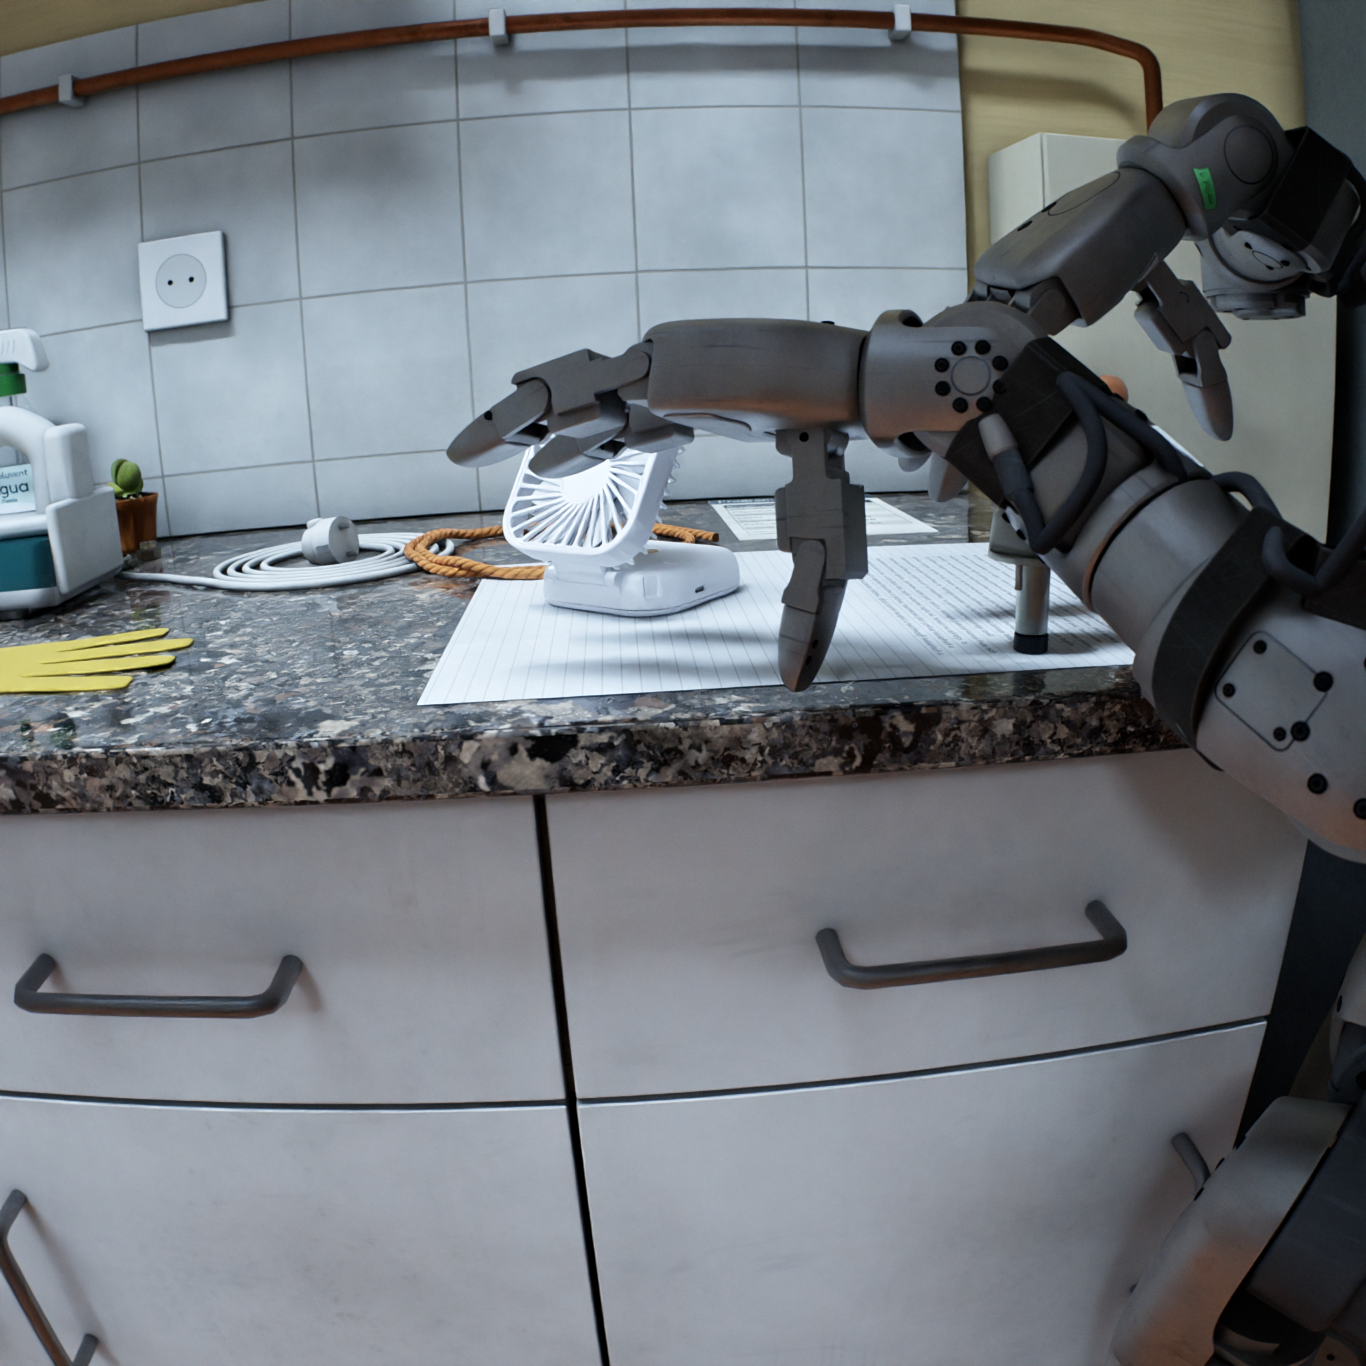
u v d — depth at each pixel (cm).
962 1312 56.5
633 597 56.7
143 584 74.9
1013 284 41.9
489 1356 55.3
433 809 44.7
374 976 47.0
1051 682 44.3
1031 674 45.5
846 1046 49.6
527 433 42.7
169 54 82.6
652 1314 54.7
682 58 86.5
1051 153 78.4
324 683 48.4
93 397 91.7
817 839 46.2
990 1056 50.5
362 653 53.1
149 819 44.1
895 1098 50.8
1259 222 41.0
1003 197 88.8
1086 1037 50.6
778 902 47.0
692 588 58.1
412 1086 48.9
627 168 89.3
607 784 42.7
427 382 93.9
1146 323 44.9
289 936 46.1
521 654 51.4
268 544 88.4
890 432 36.2
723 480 98.3
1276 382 84.9
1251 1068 52.4
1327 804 25.5
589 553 54.3
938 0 85.7
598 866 45.9
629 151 88.8
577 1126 87.9
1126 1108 52.4
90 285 88.6
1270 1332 40.1
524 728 41.9
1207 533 29.5
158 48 82.3
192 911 45.5
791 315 94.1
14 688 49.4
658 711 42.9
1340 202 40.1
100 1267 52.3
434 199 89.0
